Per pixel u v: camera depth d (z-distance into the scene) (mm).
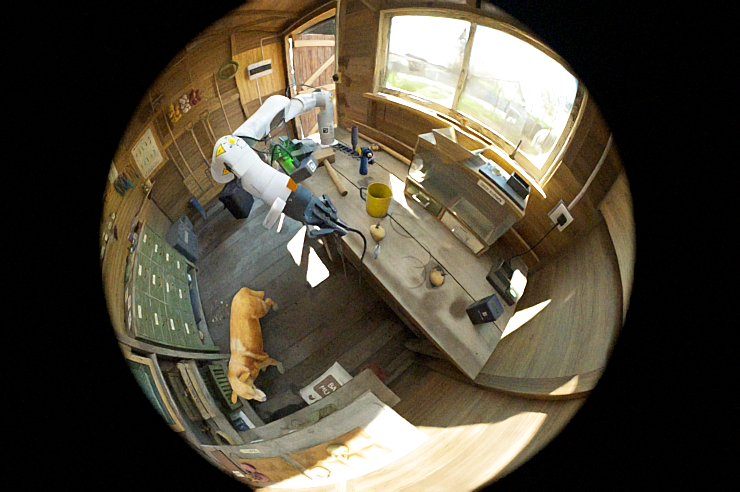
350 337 1131
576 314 154
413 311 456
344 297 1286
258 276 1312
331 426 247
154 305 373
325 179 719
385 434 238
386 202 552
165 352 250
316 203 359
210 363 710
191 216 1552
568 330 156
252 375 586
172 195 1088
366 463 160
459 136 470
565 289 261
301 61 1066
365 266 532
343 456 175
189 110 605
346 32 445
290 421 434
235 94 954
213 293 1160
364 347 1097
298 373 946
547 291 365
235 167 216
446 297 478
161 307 445
